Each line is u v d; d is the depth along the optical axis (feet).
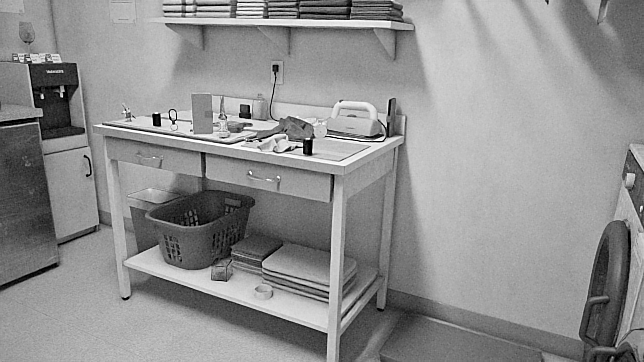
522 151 6.282
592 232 6.138
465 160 6.658
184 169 6.259
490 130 6.402
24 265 8.079
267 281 6.898
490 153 6.477
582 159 5.979
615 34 5.497
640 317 3.663
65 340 6.667
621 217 5.318
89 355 6.375
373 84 6.999
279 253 7.146
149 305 7.606
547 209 6.321
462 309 7.237
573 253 6.310
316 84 7.430
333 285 5.693
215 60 8.208
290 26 6.897
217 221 7.143
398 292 7.680
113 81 9.491
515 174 6.396
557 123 6.007
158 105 9.092
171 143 6.181
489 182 6.582
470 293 7.124
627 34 5.445
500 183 6.517
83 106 9.527
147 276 8.518
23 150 7.747
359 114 7.146
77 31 9.605
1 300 7.595
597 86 5.708
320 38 7.203
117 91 9.511
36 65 8.552
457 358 6.408
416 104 6.778
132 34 8.941
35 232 8.160
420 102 6.745
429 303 7.471
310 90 7.505
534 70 5.976
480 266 6.946
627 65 5.518
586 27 5.609
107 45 9.316
